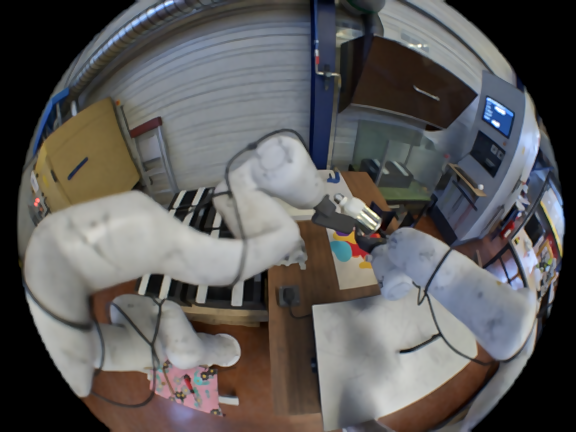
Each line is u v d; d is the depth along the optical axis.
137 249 0.099
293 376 0.414
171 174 1.462
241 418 0.628
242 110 1.250
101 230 0.073
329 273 0.667
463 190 1.208
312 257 0.718
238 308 0.915
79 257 0.053
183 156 1.512
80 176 0.577
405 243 0.248
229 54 0.818
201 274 0.132
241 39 0.727
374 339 0.322
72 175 0.472
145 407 0.423
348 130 1.447
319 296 0.606
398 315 0.353
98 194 0.841
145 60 0.571
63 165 0.336
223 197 0.208
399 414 0.514
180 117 1.178
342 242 0.760
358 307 0.382
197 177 1.741
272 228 0.183
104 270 0.075
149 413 0.388
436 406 0.408
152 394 0.085
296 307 0.581
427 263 0.192
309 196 0.253
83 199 0.651
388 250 0.289
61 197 0.383
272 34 0.718
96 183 0.797
